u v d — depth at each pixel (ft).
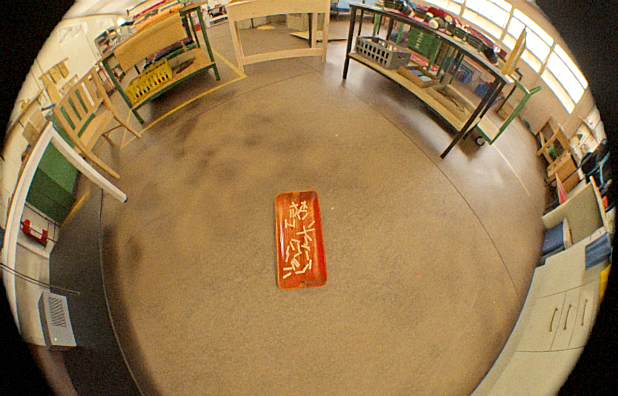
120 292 2.218
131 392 0.926
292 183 3.158
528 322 1.366
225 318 2.252
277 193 3.077
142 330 1.995
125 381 0.990
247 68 5.246
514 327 1.768
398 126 3.877
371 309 2.324
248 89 4.527
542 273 1.850
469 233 2.759
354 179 3.201
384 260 2.615
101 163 2.716
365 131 3.737
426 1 6.375
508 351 1.436
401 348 2.043
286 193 2.912
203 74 5.361
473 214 2.928
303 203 2.918
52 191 1.976
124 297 2.192
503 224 2.819
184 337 2.065
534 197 3.209
